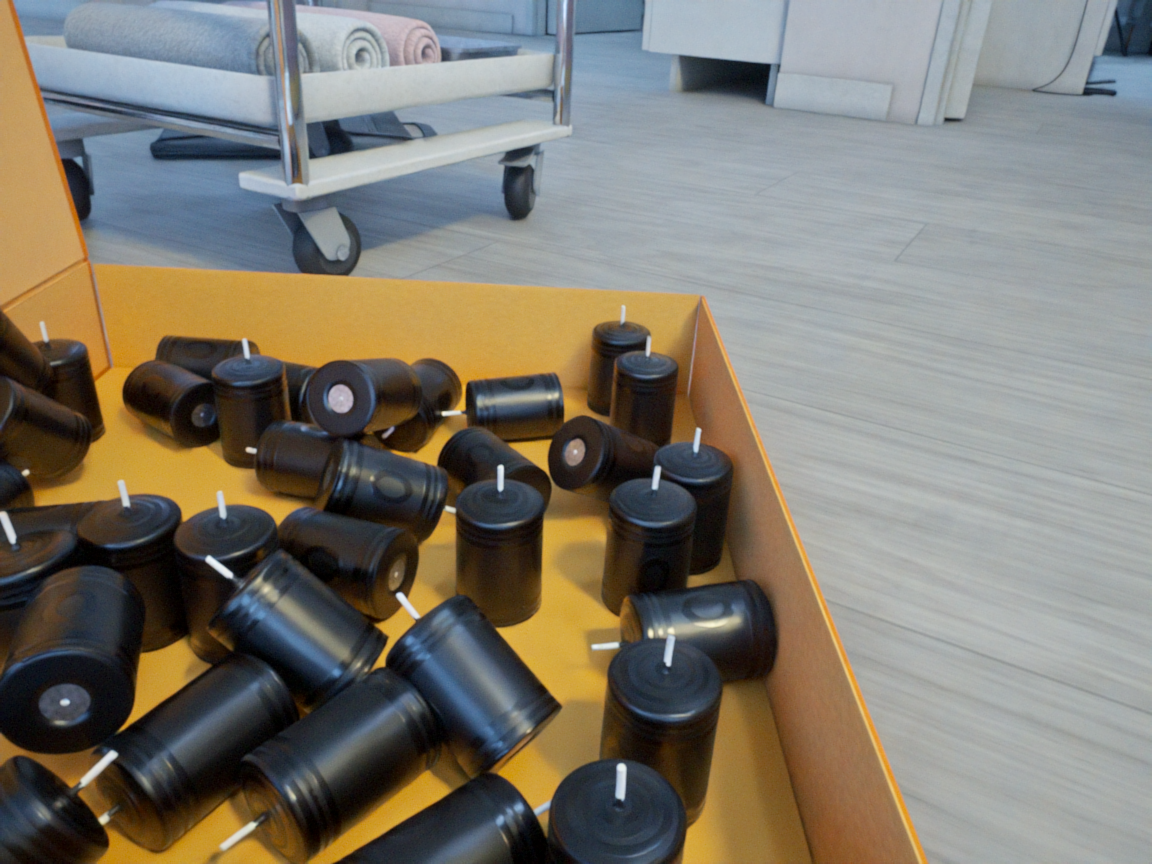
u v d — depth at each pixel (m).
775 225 0.985
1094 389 0.616
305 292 0.529
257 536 0.315
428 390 0.473
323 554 0.341
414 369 0.487
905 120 1.812
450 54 0.836
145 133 1.258
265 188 0.643
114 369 0.547
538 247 0.855
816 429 0.537
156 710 0.262
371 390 0.398
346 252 0.706
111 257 0.755
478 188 1.067
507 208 0.929
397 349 0.546
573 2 0.883
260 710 0.270
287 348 0.545
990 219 1.069
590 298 0.532
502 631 0.351
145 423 0.487
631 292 0.531
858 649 0.360
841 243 0.931
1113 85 2.924
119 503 0.327
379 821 0.271
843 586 0.397
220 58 0.657
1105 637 0.376
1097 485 0.494
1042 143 1.658
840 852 0.244
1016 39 2.595
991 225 1.041
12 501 0.376
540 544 0.348
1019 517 0.459
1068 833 0.286
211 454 0.461
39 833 0.212
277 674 0.278
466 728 0.267
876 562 0.415
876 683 0.343
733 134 1.553
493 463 0.401
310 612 0.288
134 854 0.256
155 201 0.928
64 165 0.809
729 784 0.290
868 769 0.226
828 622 0.267
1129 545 0.441
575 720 0.311
